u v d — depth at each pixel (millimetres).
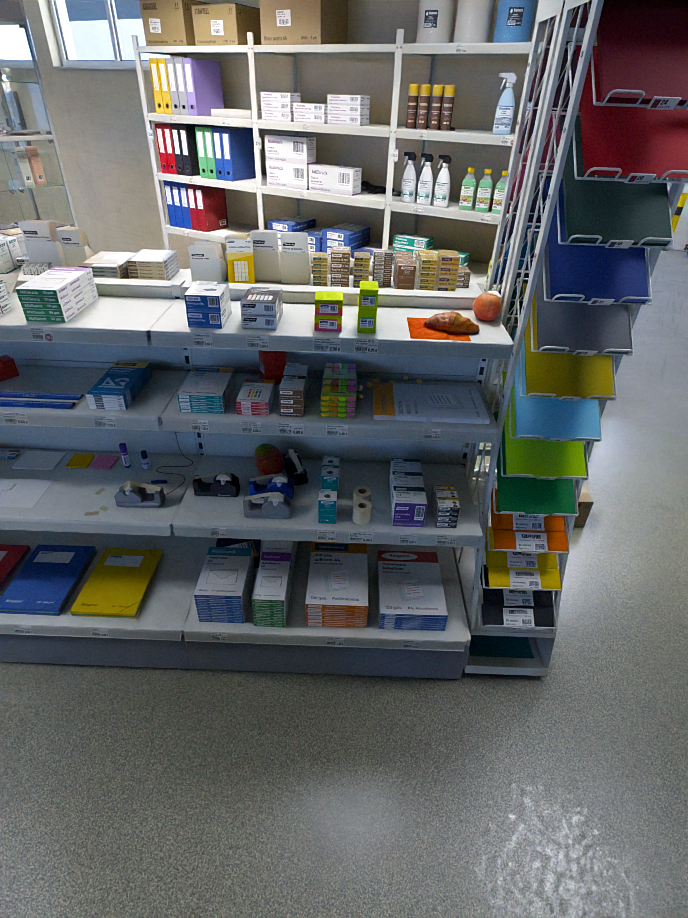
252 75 3212
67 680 1905
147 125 3788
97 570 1983
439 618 1796
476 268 3402
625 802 1628
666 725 1836
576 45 1222
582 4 1138
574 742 1776
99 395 1515
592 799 1632
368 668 1920
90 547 2072
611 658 2052
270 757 1705
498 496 1704
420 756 1723
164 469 1888
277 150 3419
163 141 3816
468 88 3094
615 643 2110
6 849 1478
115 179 5730
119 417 1517
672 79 1081
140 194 5652
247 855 1484
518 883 1450
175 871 1448
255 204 4227
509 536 1747
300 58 3497
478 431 1517
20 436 1943
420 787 1645
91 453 1956
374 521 1691
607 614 2230
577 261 1339
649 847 1531
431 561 1997
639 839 1547
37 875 1431
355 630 1827
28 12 5235
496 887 1441
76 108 5522
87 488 1785
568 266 1336
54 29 5305
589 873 1474
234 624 1832
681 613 2246
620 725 1830
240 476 1868
